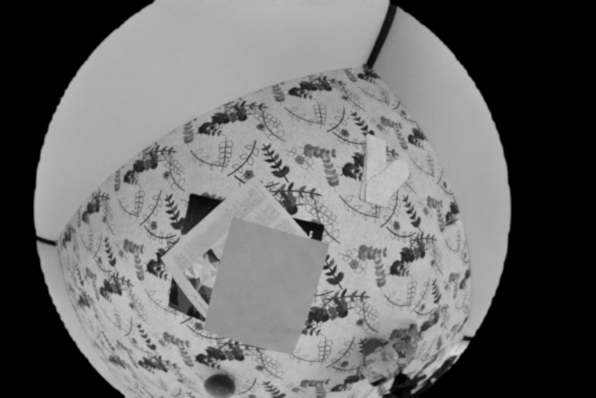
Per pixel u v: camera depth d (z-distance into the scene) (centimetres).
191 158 44.5
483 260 29.2
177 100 37.2
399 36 27.1
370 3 17.7
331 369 35.0
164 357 35.5
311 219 41.6
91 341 33.4
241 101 47.1
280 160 43.9
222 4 17.2
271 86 48.0
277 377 35.0
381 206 41.8
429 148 44.6
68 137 20.4
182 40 22.3
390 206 41.8
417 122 45.6
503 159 10.7
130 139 38.6
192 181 43.5
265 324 37.6
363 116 46.1
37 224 18.5
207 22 20.7
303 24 28.4
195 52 27.0
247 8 20.3
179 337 37.0
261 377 35.0
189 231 41.4
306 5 21.9
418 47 24.0
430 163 43.7
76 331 26.3
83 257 40.2
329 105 46.6
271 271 39.5
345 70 49.5
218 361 35.9
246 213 41.8
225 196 42.7
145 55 20.5
